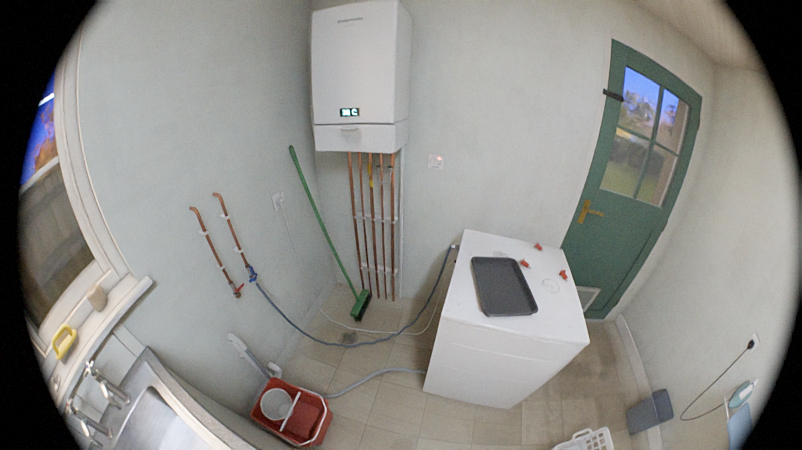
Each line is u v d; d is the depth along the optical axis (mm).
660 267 1094
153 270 442
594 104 812
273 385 949
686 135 638
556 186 1114
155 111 343
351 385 1187
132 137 291
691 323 658
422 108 1064
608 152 917
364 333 1547
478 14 726
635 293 1334
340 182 1408
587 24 581
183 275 573
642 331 1138
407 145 1193
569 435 832
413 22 811
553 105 891
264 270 1051
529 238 1330
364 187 1393
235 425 433
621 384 1019
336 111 882
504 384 880
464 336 754
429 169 1243
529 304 750
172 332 499
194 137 533
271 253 1095
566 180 1079
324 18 640
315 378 1211
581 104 838
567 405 1011
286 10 668
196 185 595
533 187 1154
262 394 856
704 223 667
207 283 691
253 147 841
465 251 1026
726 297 404
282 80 875
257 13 534
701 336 534
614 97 747
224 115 634
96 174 193
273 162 996
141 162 350
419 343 1500
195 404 307
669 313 898
